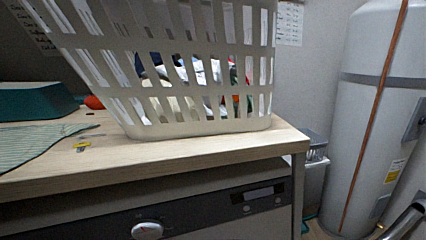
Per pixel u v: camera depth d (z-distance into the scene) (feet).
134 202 1.040
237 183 1.262
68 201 0.983
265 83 1.146
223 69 0.997
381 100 2.340
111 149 0.990
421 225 3.853
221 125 1.198
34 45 1.761
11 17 1.626
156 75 0.909
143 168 0.911
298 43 2.687
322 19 2.637
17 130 1.119
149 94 0.949
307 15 2.533
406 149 2.825
